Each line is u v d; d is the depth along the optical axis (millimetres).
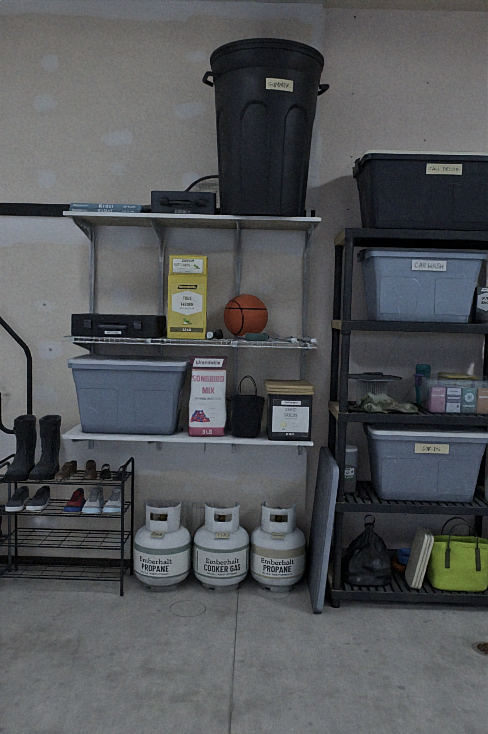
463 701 2579
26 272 3684
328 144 3651
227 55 3082
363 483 3695
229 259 3662
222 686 2638
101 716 2425
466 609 3384
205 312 3303
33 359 3724
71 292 3689
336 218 3684
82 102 3603
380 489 3377
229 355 3706
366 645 2992
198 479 3767
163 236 3627
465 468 3321
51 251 3672
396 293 3263
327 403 3771
